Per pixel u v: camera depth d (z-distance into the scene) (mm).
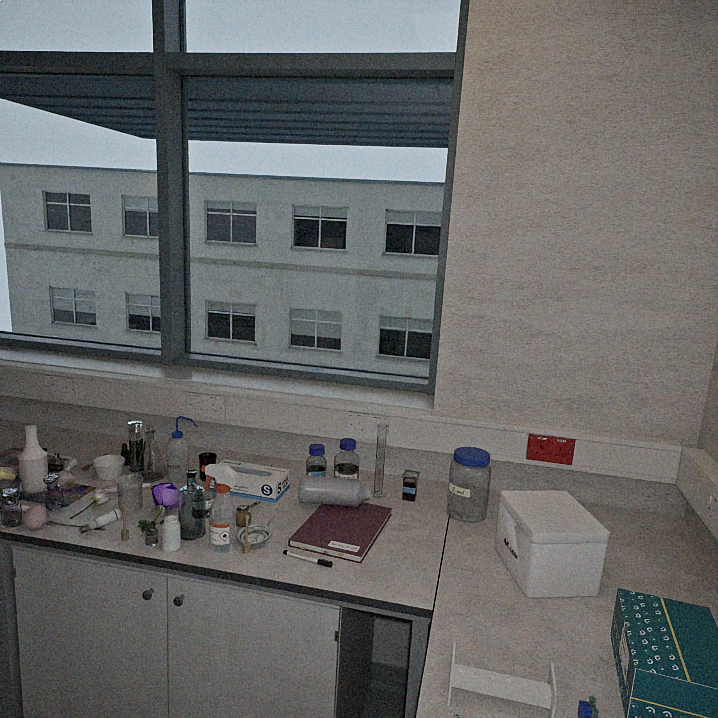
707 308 1823
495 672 1149
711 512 1573
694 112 1726
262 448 2261
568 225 1860
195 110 2955
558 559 1454
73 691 1778
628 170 1793
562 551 1450
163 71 2233
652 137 1761
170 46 2247
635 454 1902
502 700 1148
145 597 1613
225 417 2202
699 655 1131
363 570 1547
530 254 1903
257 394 2157
